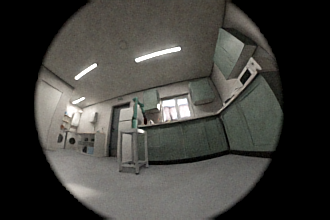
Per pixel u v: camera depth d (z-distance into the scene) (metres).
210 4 0.837
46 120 1.328
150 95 2.597
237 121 0.982
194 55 1.969
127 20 1.129
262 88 0.493
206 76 2.717
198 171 0.862
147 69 2.335
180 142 1.563
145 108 2.428
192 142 1.507
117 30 1.264
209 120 1.593
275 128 0.361
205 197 0.348
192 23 1.241
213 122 1.551
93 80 2.377
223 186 0.397
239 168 0.556
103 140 2.614
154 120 2.529
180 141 1.571
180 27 1.336
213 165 0.926
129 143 1.767
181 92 2.718
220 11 0.909
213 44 1.632
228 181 0.433
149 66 2.244
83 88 2.616
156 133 1.770
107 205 0.289
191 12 1.042
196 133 1.561
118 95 3.357
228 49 1.069
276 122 0.354
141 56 1.928
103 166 1.214
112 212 0.238
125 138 1.845
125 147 1.746
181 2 0.889
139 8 0.965
